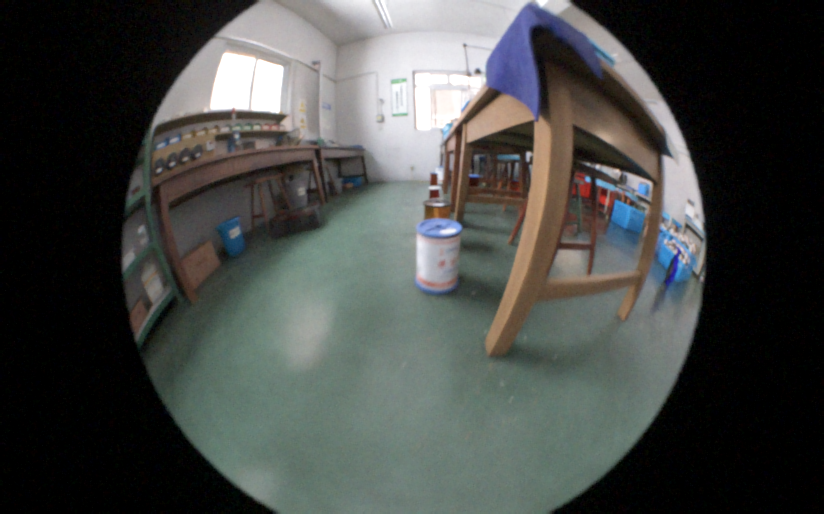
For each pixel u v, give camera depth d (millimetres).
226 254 1008
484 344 448
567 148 196
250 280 714
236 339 390
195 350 251
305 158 1651
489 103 462
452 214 1493
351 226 1324
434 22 1510
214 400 150
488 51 1985
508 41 149
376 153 3468
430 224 644
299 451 161
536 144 240
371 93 2794
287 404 264
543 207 247
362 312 579
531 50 89
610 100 112
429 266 615
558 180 223
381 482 136
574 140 349
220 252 1054
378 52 2232
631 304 312
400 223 1328
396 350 451
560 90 149
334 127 3121
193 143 416
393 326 528
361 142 3360
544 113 191
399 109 2964
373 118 3088
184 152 340
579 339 376
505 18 901
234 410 170
